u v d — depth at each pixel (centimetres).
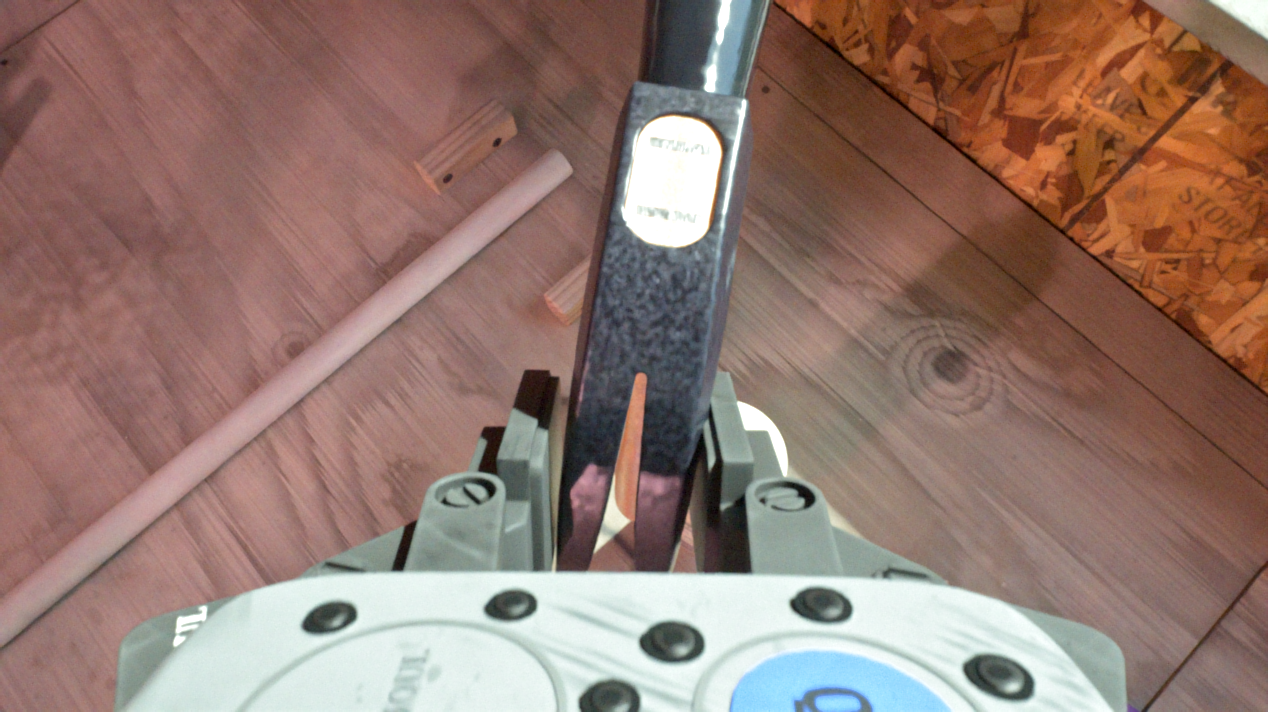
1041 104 61.0
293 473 64.3
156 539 63.1
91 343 68.4
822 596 9.2
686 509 15.1
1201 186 55.3
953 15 61.6
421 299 68.4
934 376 64.6
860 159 70.8
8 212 72.7
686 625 8.6
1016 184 68.9
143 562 62.6
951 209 69.1
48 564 60.3
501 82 74.8
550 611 9.0
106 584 62.2
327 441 65.0
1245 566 59.2
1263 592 58.7
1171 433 62.4
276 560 62.2
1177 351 64.5
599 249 14.1
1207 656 57.5
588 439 14.2
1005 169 68.7
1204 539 59.9
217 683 8.0
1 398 67.2
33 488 64.8
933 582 11.7
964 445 62.8
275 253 70.3
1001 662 8.3
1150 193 59.0
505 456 13.4
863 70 73.9
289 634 8.7
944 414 63.6
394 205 71.3
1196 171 54.8
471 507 12.4
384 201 71.4
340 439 65.0
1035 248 67.7
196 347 67.9
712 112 14.5
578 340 14.8
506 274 68.8
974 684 8.1
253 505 63.6
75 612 61.6
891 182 70.0
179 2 79.1
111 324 68.9
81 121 75.3
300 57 76.5
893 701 7.7
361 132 73.7
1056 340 65.1
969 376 64.5
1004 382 64.2
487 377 66.1
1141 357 64.5
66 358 68.1
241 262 70.2
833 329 66.1
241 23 78.0
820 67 74.0
